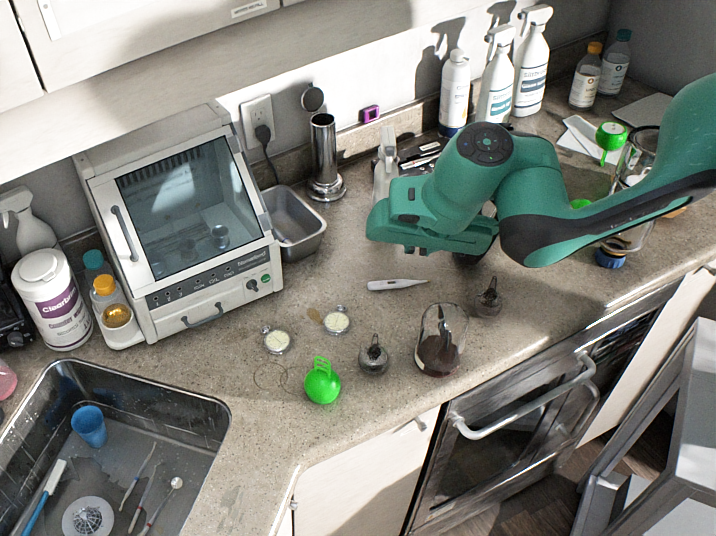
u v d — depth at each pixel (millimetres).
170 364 1152
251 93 1226
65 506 1242
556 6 1243
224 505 933
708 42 1098
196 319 1171
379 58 1237
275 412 1017
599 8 1275
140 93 823
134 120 848
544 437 1310
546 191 673
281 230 1299
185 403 1138
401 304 1081
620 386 1281
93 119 832
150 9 727
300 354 1079
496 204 740
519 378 1021
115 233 1086
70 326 1203
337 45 841
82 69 759
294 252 1201
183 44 789
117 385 1223
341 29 825
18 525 1241
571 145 1205
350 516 1233
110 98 817
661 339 1171
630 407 1422
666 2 1146
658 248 966
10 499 1212
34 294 1129
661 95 1214
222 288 1139
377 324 1069
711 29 1084
